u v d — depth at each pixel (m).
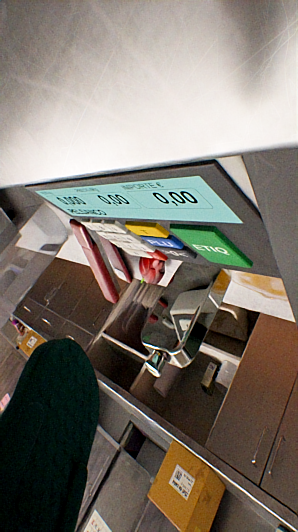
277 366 1.522
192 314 0.332
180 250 0.276
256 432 1.400
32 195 0.639
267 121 0.086
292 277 0.154
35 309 3.195
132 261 0.534
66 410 0.095
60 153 0.170
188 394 2.122
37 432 0.080
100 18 0.099
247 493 1.266
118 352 2.463
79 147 0.154
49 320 2.921
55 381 0.093
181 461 1.505
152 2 0.085
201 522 1.389
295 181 0.120
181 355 0.321
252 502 1.315
